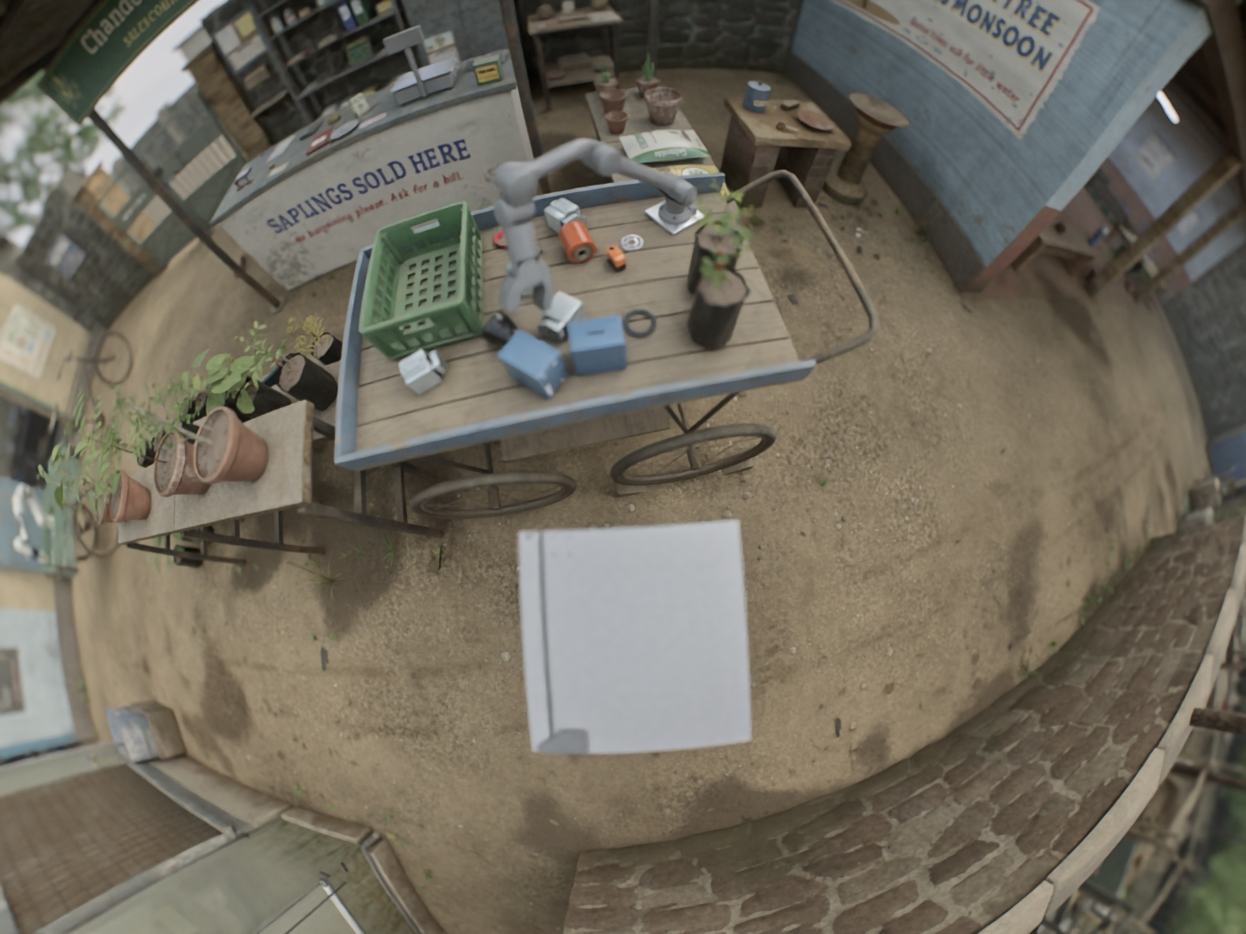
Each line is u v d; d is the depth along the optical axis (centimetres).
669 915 73.1
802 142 164.1
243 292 209.9
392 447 86.9
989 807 67.1
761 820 122.6
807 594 156.0
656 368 100.4
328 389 108.7
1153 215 186.7
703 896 81.7
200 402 122.2
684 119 175.6
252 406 91.6
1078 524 159.4
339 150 133.8
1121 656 83.1
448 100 131.4
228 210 123.7
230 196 127.4
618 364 97.1
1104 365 194.6
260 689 135.1
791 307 195.4
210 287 216.8
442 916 98.0
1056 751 68.0
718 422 177.3
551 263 110.4
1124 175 210.4
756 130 162.3
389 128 135.4
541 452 138.9
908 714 137.3
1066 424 178.3
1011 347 193.2
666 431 176.1
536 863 118.0
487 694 144.0
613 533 80.2
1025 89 82.8
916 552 159.9
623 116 165.0
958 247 190.1
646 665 72.7
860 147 183.7
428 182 175.9
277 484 79.5
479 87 133.3
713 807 128.8
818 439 175.1
